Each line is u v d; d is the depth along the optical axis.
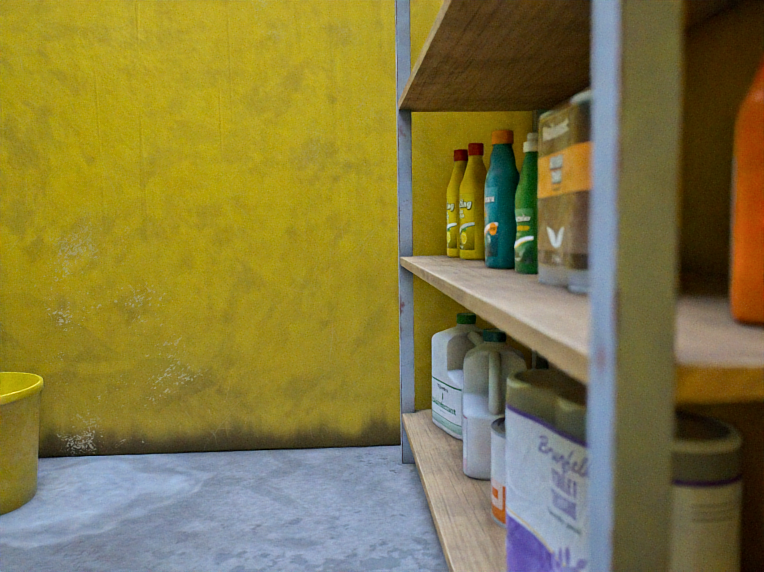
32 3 1.705
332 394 1.841
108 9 1.717
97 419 1.808
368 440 1.859
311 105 1.769
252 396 1.828
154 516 1.431
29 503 1.510
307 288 1.811
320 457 1.781
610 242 0.356
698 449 0.576
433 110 1.658
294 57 1.756
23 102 1.725
